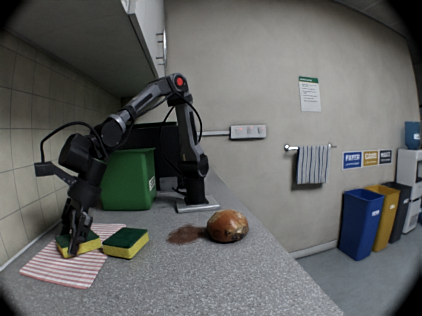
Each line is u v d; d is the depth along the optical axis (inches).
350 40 63.97
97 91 39.48
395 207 57.33
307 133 65.74
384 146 70.66
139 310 10.14
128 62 30.52
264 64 61.87
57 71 23.03
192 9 57.53
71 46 20.29
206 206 28.02
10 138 14.56
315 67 63.65
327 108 65.64
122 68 32.98
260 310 9.88
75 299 10.07
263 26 60.37
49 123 22.27
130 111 19.76
